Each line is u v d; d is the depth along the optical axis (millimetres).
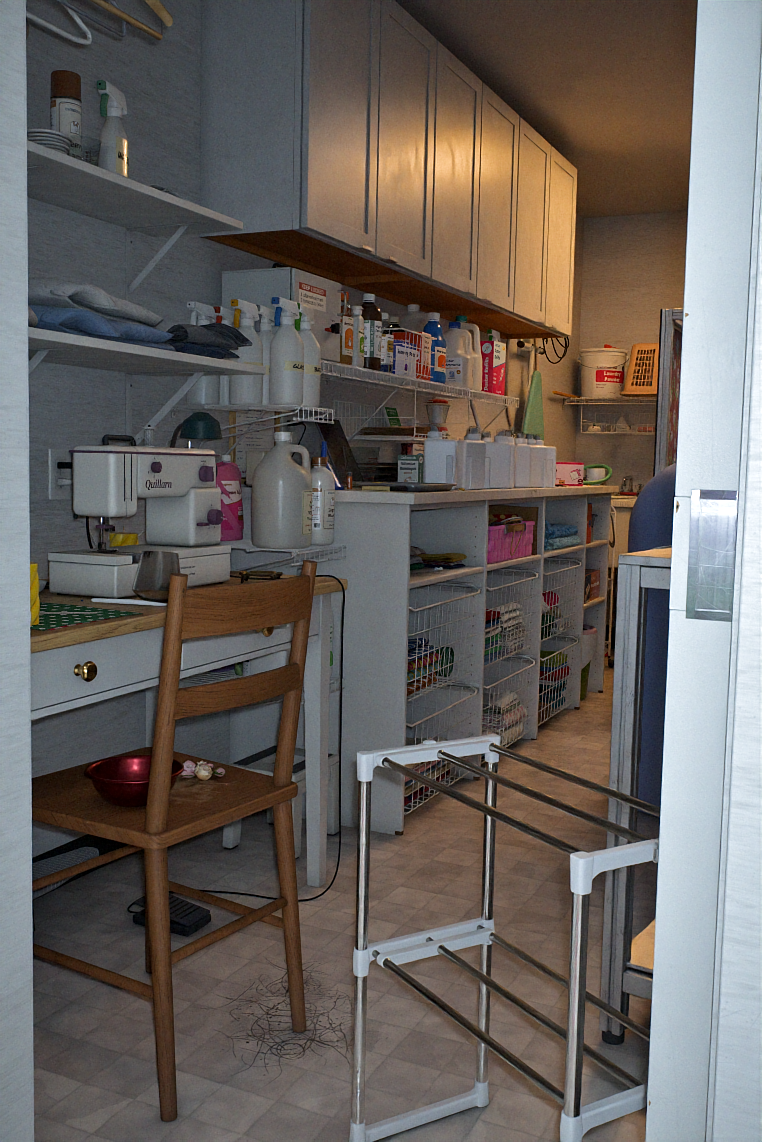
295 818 2816
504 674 4170
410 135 3389
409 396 4279
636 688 1899
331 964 2250
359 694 3060
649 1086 983
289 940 1965
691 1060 965
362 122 3098
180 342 2482
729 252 903
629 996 2142
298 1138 1669
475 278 3937
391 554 2986
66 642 1753
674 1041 971
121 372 2718
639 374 5779
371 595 3021
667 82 4078
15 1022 1380
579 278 6310
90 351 2199
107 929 2393
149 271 2690
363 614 3036
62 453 2538
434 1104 1728
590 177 5433
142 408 2800
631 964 1949
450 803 3339
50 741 2566
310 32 2800
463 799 1411
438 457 3362
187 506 2386
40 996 2089
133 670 1965
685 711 946
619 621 1900
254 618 1750
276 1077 1833
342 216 3024
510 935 2408
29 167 2140
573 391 6335
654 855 1235
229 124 2911
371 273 3616
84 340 2093
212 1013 2040
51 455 2506
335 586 2575
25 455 1338
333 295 3127
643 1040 1978
